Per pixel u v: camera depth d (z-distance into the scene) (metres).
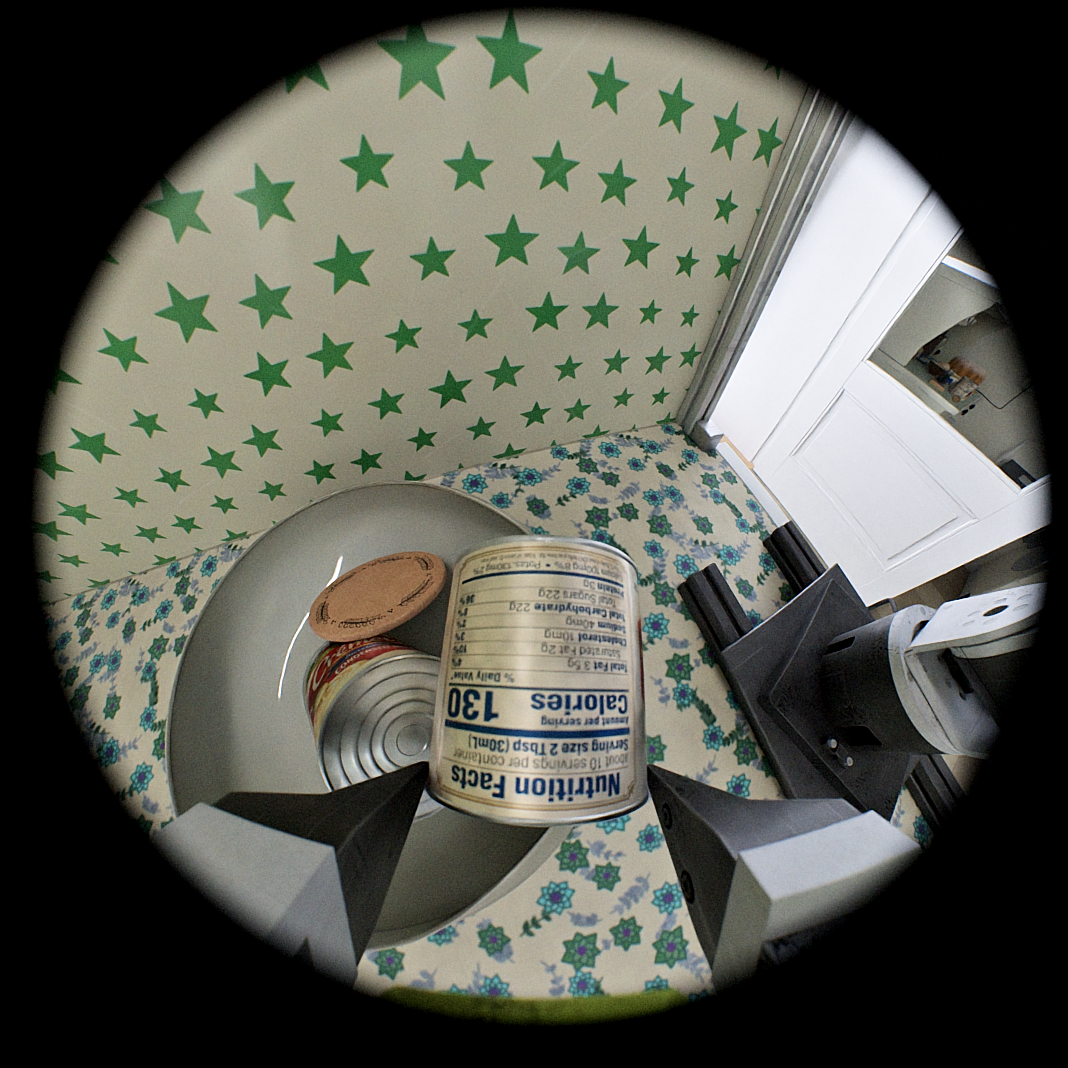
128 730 0.145
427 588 0.185
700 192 0.166
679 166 0.148
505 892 0.098
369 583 0.202
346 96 0.079
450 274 0.174
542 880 0.141
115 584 0.209
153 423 0.144
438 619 0.236
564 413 0.322
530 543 0.110
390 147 0.103
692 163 0.147
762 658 0.201
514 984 0.103
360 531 0.248
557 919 0.127
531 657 0.089
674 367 0.320
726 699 0.216
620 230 0.181
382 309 0.174
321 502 0.209
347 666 0.119
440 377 0.237
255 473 0.220
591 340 0.259
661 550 0.291
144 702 0.160
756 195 0.173
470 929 0.120
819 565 0.256
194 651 0.141
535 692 0.083
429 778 0.085
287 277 0.131
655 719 0.208
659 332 0.274
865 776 0.135
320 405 0.207
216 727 0.140
